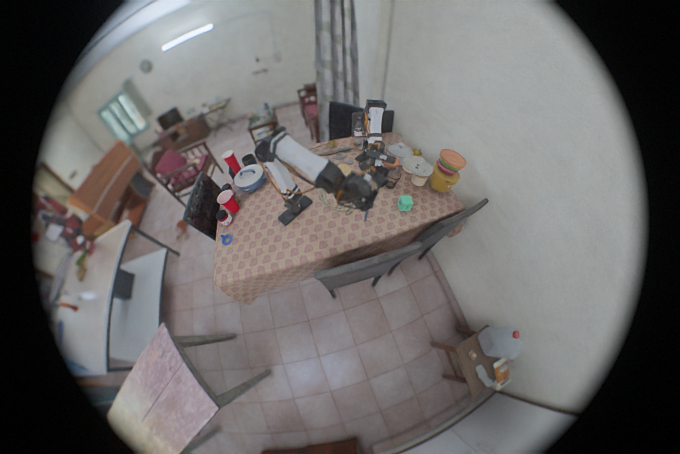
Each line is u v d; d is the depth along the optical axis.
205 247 1.524
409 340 1.062
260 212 0.834
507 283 0.642
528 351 0.447
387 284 1.324
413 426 0.653
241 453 0.468
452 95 0.673
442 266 1.248
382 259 0.507
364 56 1.113
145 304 0.916
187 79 2.028
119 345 0.608
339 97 1.359
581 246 0.253
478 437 0.316
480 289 0.855
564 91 0.175
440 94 0.746
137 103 1.664
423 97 0.884
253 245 0.731
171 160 1.459
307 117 2.307
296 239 0.746
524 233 0.523
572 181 0.264
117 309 0.806
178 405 0.279
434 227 0.625
